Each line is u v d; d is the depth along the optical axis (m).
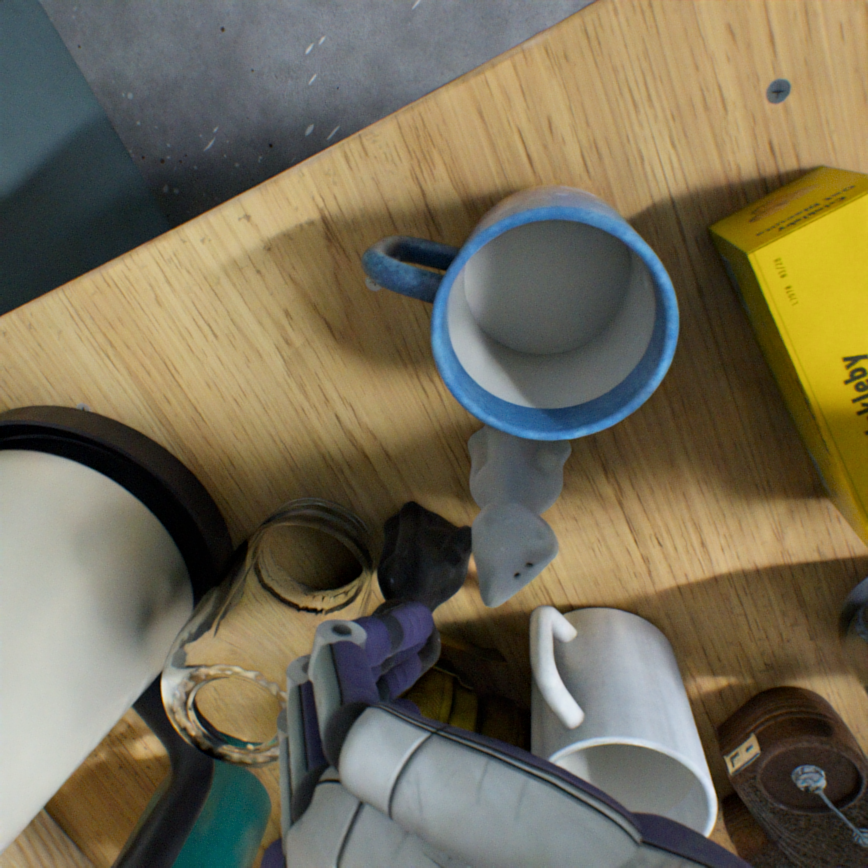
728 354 0.328
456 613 0.412
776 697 0.393
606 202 0.285
